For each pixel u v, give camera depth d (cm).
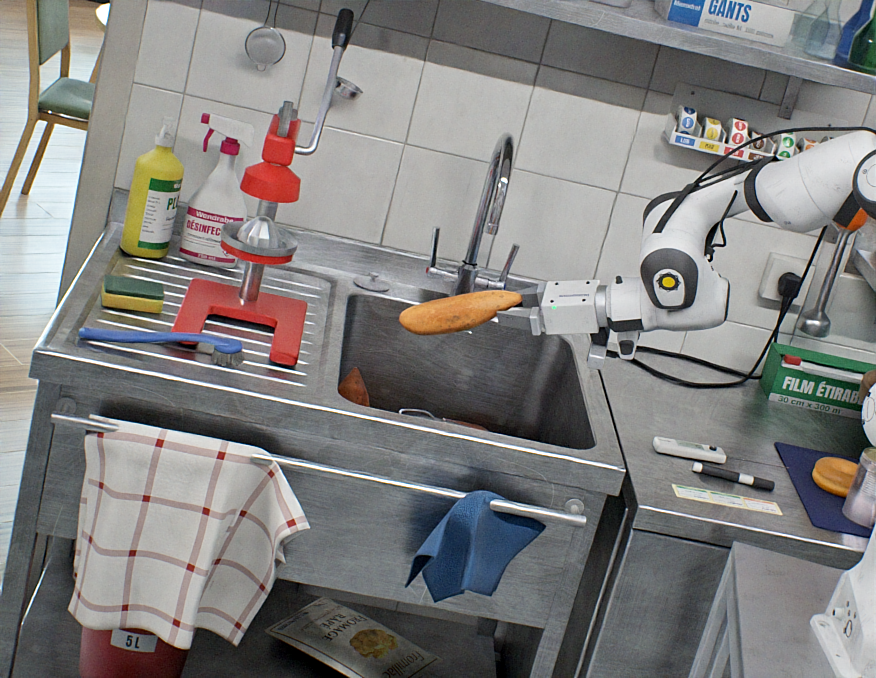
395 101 298.6
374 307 299.0
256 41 287.9
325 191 303.4
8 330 458.7
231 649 301.1
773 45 279.9
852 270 314.5
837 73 274.5
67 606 301.2
